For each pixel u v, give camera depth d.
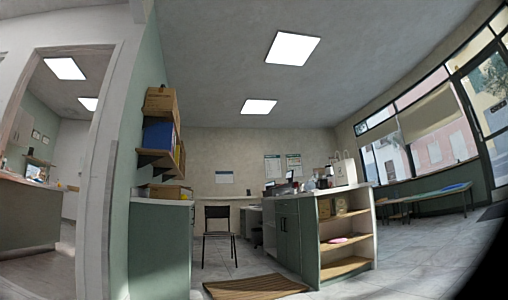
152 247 1.216
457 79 1.862
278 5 1.950
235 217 4.067
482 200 1.123
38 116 3.631
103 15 1.752
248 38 2.401
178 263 1.180
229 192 4.334
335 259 1.467
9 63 1.366
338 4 1.862
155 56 2.235
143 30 1.687
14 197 1.172
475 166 1.399
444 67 2.105
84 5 1.798
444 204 1.790
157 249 1.214
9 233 0.974
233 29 2.270
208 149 4.775
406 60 2.597
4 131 1.112
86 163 1.091
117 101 1.336
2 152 1.074
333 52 2.576
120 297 0.856
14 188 1.198
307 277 1.292
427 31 1.961
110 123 1.253
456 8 1.464
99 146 1.168
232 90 3.494
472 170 1.438
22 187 1.310
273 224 2.421
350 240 1.337
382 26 2.048
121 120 1.283
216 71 3.002
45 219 1.549
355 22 2.058
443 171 1.974
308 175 4.686
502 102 1.057
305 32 2.278
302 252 1.487
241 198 4.250
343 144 4.894
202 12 2.044
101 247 0.870
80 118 4.619
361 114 4.289
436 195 1.732
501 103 1.074
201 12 2.044
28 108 3.283
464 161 1.590
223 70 2.982
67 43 1.528
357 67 2.859
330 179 1.922
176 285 1.088
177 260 1.191
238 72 3.030
